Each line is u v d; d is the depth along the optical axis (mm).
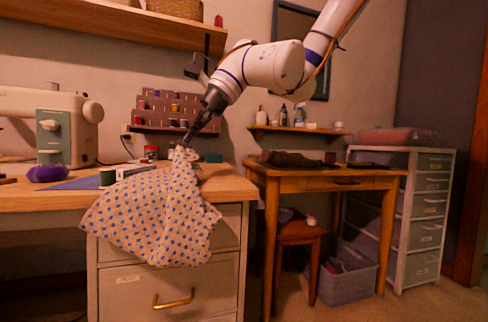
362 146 1073
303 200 1155
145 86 849
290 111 1076
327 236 1137
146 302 362
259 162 832
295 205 1141
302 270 975
